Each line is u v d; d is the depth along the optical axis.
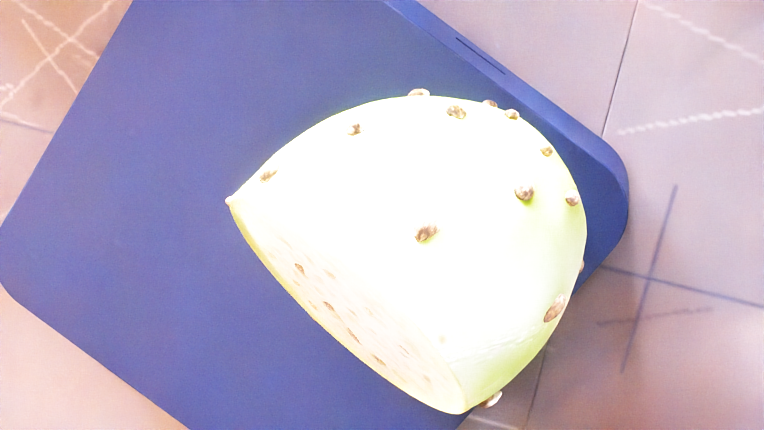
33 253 0.254
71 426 0.290
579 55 0.232
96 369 0.283
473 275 0.176
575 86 0.235
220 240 0.243
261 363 0.250
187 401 0.258
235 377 0.253
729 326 0.243
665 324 0.246
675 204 0.238
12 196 0.273
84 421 0.288
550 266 0.185
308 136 0.193
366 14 0.221
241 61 0.229
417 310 0.174
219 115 0.234
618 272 0.245
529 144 0.191
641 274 0.244
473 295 0.176
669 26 0.227
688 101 0.230
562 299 0.189
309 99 0.229
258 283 0.244
